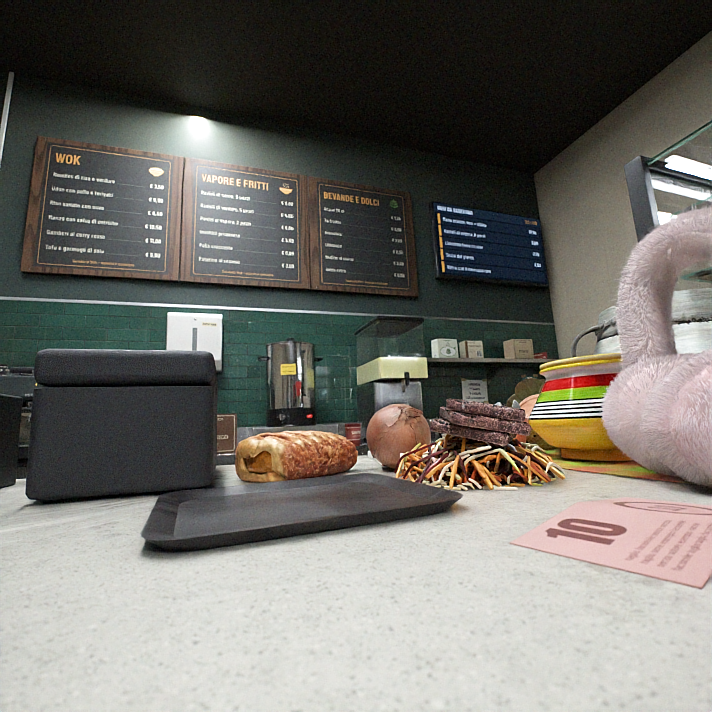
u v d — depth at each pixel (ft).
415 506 0.709
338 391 7.649
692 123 6.793
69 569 0.519
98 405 1.071
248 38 6.384
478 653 0.299
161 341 6.778
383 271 8.314
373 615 0.367
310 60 6.848
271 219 7.704
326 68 7.024
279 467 1.204
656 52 6.891
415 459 1.143
